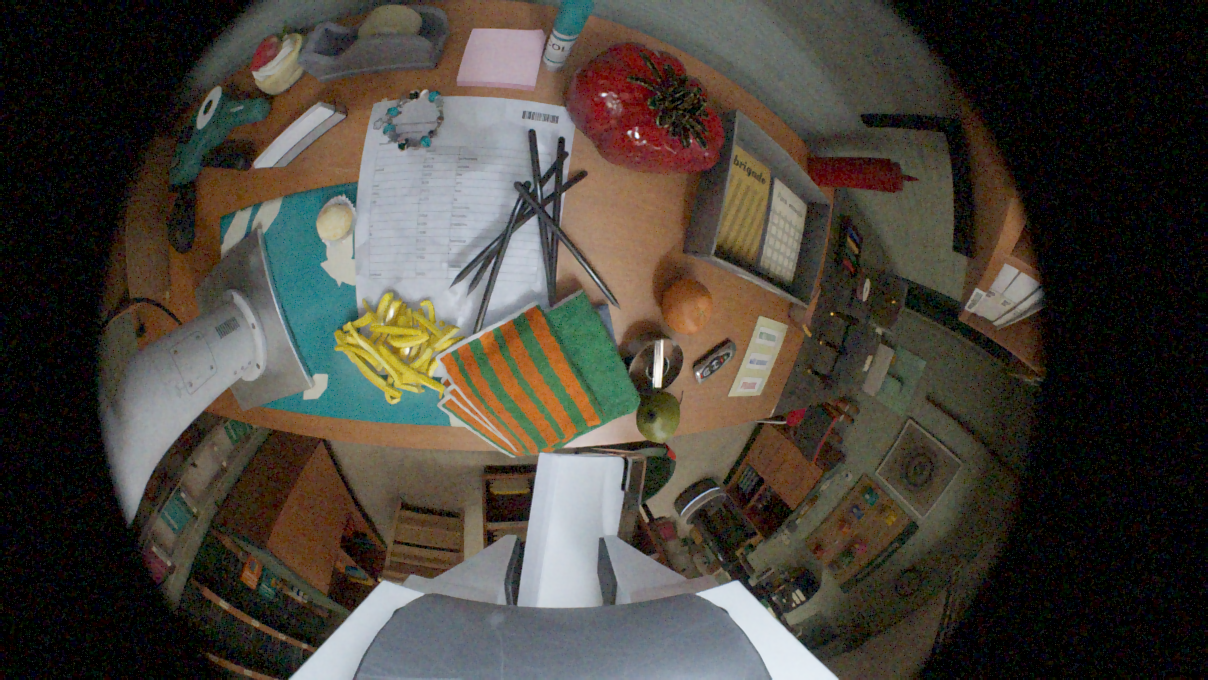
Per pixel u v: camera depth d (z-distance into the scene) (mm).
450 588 52
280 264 167
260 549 354
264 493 581
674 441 1849
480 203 214
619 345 315
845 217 321
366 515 1479
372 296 219
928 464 607
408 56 107
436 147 179
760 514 2008
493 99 170
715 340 352
